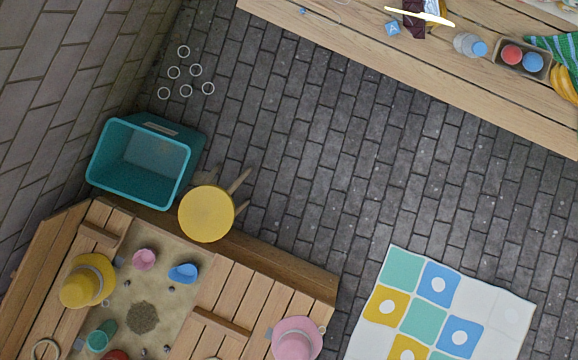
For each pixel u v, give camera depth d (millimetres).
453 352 1731
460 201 1766
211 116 1785
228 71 1793
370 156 1775
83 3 1223
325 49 1797
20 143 1227
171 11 1750
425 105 1785
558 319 1742
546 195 1766
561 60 1060
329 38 1101
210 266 1546
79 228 1508
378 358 1729
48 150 1369
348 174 1771
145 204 1571
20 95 1144
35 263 1392
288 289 1540
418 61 1097
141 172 1732
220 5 1806
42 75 1195
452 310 1739
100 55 1412
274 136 1780
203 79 1792
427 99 1786
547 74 1095
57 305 1523
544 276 1750
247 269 1544
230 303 1538
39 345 1517
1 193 1244
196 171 1774
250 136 1781
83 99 1429
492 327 1735
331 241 1759
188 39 1800
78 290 1432
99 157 1606
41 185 1416
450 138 1778
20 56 1086
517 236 1758
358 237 1760
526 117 1090
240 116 1784
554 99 1092
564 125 1121
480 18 1102
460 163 1773
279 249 1749
